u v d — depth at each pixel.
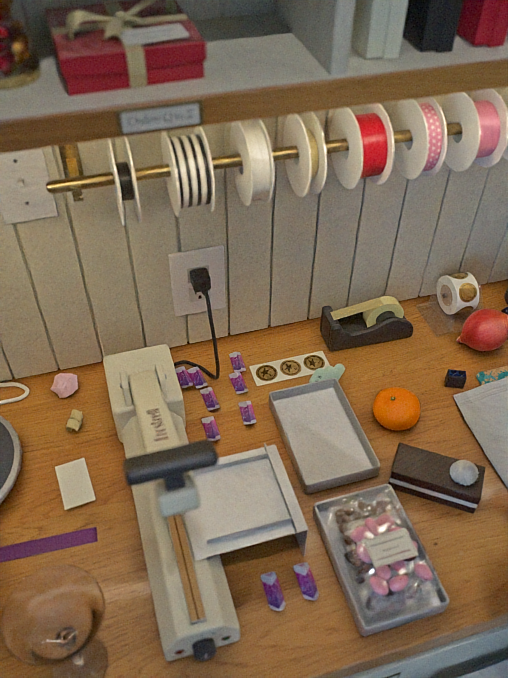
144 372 0.915
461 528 0.864
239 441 0.960
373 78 0.635
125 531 0.857
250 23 0.729
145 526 0.806
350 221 1.013
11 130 0.568
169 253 0.955
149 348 0.978
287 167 0.853
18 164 0.788
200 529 0.782
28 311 0.954
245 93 0.608
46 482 0.908
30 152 0.782
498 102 0.826
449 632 0.769
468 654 0.865
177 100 0.594
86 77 0.590
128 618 0.777
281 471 0.840
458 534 0.858
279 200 0.946
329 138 0.897
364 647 0.756
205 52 0.607
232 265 1.006
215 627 0.707
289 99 0.625
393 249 1.089
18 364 1.020
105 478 0.913
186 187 0.749
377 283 1.129
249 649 0.753
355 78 0.630
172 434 0.696
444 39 0.665
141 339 1.059
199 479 0.831
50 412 0.995
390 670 0.806
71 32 0.595
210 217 0.932
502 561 0.831
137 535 0.853
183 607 0.721
